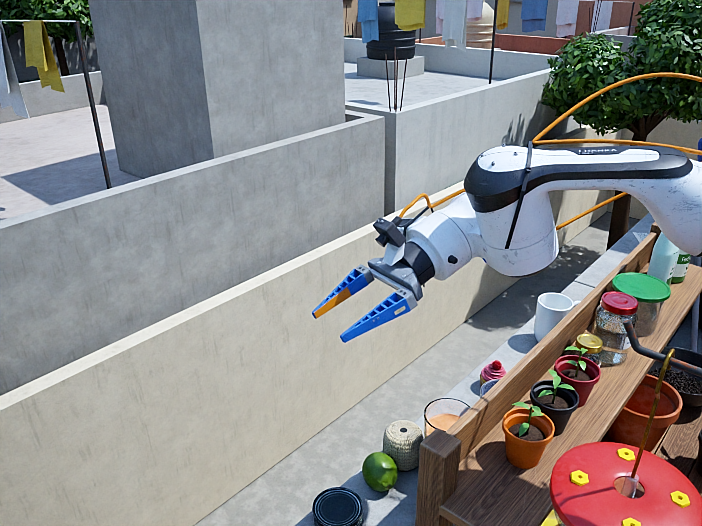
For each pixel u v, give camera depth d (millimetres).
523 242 723
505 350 1396
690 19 6834
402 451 1032
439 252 778
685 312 1313
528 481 884
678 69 6727
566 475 635
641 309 1249
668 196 636
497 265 770
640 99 6967
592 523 577
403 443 1029
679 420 1443
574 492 612
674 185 631
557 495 616
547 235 731
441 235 784
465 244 791
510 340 1433
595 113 8042
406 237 841
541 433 910
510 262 748
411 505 994
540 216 711
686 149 670
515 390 1016
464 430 891
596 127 8279
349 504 962
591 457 655
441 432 846
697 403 1423
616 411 1020
